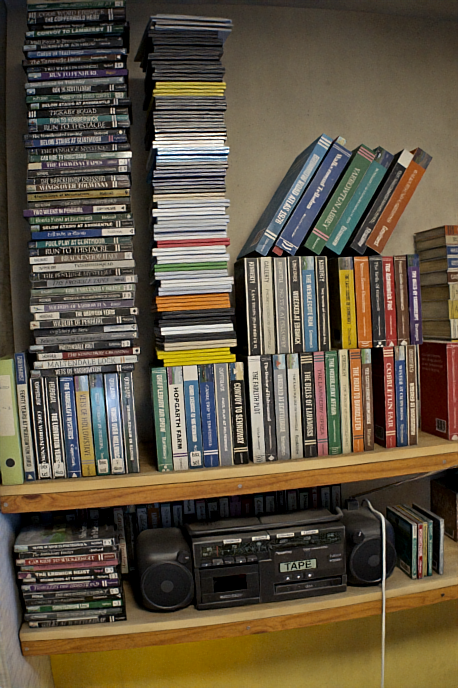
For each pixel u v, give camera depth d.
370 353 1.268
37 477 1.191
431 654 1.681
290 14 1.529
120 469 1.190
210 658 1.564
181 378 1.202
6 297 1.374
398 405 1.287
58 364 1.160
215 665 1.568
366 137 1.579
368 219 1.265
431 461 1.280
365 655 1.643
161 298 1.199
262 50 1.521
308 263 1.247
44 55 1.132
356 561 1.272
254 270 1.227
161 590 1.208
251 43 1.515
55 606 1.182
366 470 1.255
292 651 1.604
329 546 1.269
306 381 1.246
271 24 1.522
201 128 1.195
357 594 1.269
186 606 1.261
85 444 1.178
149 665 1.536
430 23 1.599
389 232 1.273
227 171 1.519
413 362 1.291
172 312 1.201
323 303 1.253
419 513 1.372
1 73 1.348
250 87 1.520
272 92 1.530
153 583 1.205
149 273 1.358
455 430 1.315
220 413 1.220
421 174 1.281
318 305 1.252
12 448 1.136
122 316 1.179
